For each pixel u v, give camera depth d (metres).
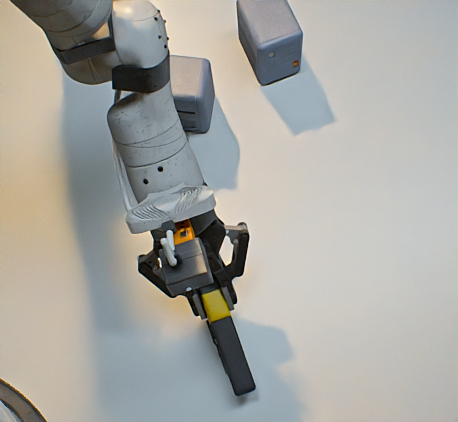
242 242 0.794
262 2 0.904
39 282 0.897
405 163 0.929
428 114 0.950
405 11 1.002
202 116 0.905
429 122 0.946
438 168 0.925
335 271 0.886
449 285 0.875
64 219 0.923
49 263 0.905
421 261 0.886
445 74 0.968
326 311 0.871
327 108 0.959
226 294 0.826
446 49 0.980
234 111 0.963
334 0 1.013
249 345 0.861
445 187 0.916
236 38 0.999
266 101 0.966
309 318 0.869
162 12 1.018
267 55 0.899
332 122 0.952
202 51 0.995
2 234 0.920
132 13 0.644
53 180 0.941
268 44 0.885
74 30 0.588
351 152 0.937
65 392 0.852
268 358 0.855
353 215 0.909
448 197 0.911
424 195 0.914
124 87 0.671
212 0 1.021
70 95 0.981
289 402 0.838
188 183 0.732
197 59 0.881
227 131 0.954
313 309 0.872
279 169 0.933
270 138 0.948
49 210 0.928
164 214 0.694
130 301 0.885
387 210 0.909
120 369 0.858
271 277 0.887
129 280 0.893
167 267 0.671
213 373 0.852
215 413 0.837
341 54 0.984
